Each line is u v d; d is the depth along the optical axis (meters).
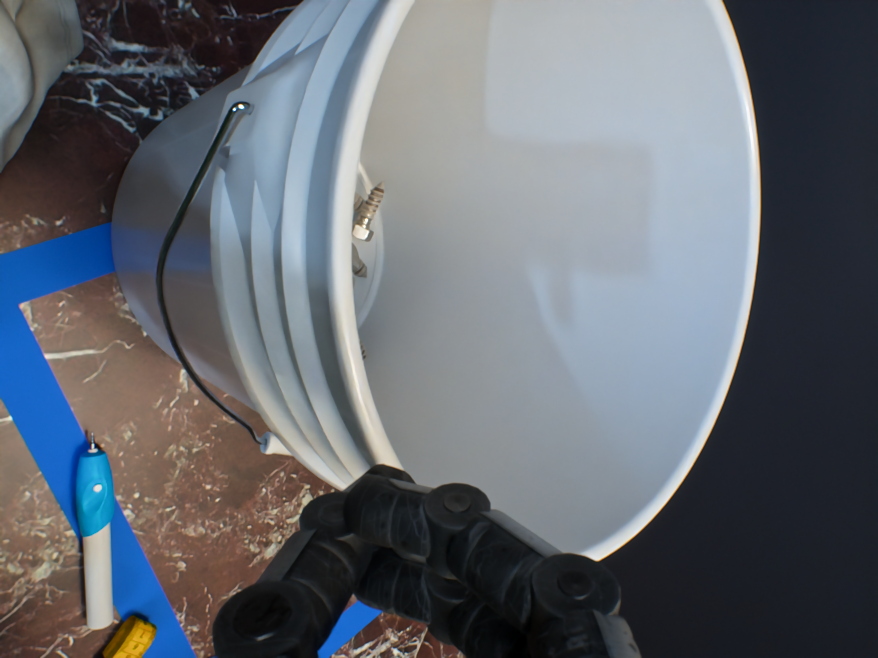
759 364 0.482
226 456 0.558
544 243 0.486
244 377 0.270
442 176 0.541
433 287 0.578
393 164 0.575
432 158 0.535
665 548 0.647
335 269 0.185
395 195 0.600
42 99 0.428
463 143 0.499
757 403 0.497
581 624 0.113
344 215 0.184
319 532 0.151
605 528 0.319
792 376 0.466
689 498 0.593
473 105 0.459
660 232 0.414
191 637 0.558
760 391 0.491
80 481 0.464
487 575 0.131
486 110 0.456
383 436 0.205
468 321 0.534
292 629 0.125
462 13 0.359
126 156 0.474
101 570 0.479
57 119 0.442
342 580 0.144
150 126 0.482
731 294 0.382
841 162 0.385
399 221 0.611
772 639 0.590
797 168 0.404
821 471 0.481
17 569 0.461
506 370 0.478
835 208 0.398
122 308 0.486
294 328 0.216
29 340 0.448
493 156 0.488
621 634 0.112
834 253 0.409
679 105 0.366
